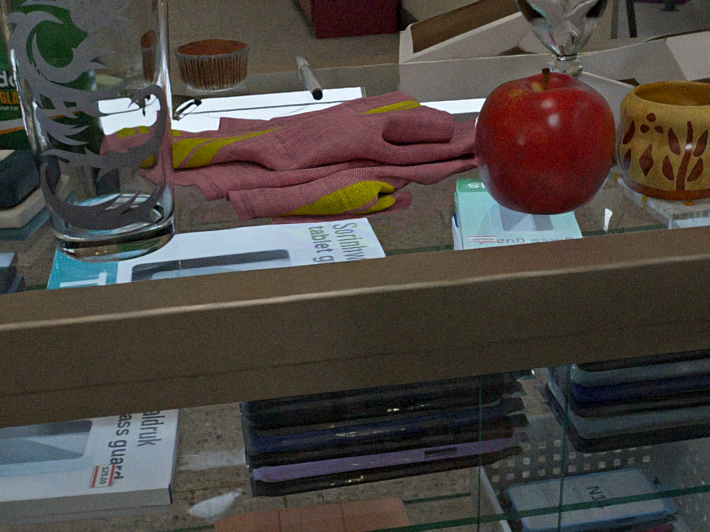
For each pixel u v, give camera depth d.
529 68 0.755
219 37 5.865
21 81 0.472
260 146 0.619
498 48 0.755
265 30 6.003
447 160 0.635
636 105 0.543
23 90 0.475
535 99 0.518
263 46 5.574
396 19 5.735
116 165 0.485
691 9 6.114
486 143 0.534
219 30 6.066
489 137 0.530
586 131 0.515
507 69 0.756
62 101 0.467
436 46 0.763
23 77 0.470
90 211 0.494
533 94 0.521
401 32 0.865
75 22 0.449
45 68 0.460
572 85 0.537
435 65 0.758
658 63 0.628
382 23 5.732
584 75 0.690
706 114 0.525
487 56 0.758
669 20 5.819
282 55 5.338
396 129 0.607
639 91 0.571
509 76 0.758
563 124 0.511
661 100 0.582
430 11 5.010
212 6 6.887
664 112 0.530
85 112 0.469
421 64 0.758
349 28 5.716
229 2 7.011
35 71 0.463
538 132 0.513
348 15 5.684
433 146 0.614
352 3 5.660
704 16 4.167
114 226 0.500
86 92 0.465
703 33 0.634
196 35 5.952
